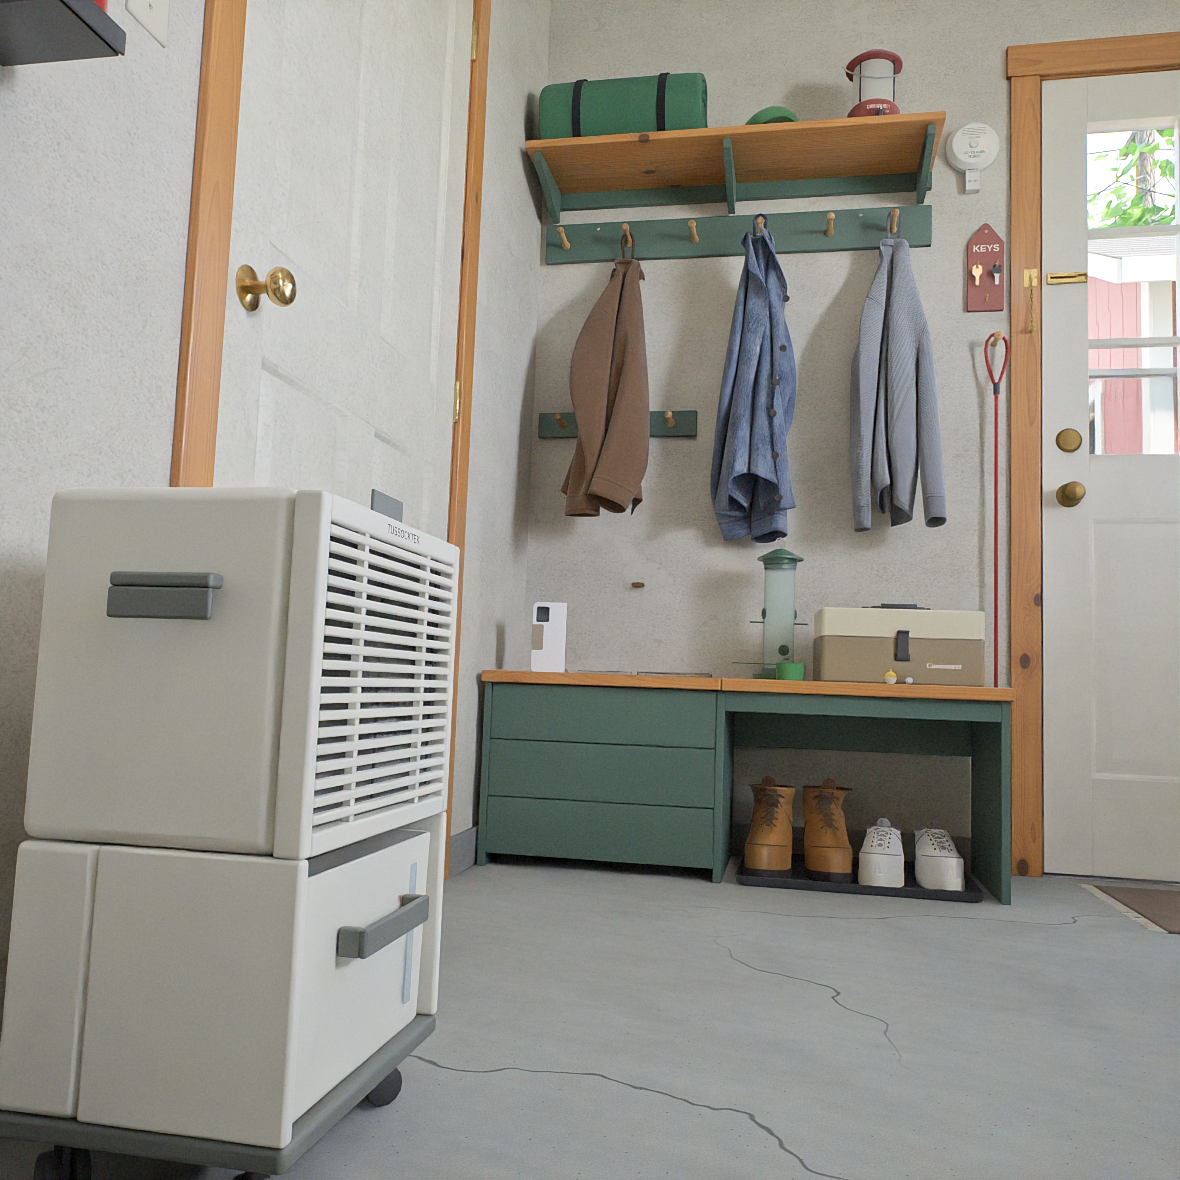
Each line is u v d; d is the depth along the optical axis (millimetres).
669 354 2782
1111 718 2482
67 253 1035
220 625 801
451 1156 914
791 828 2379
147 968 785
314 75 1553
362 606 869
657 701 2296
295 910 767
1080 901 2187
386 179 1818
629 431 2497
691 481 2735
